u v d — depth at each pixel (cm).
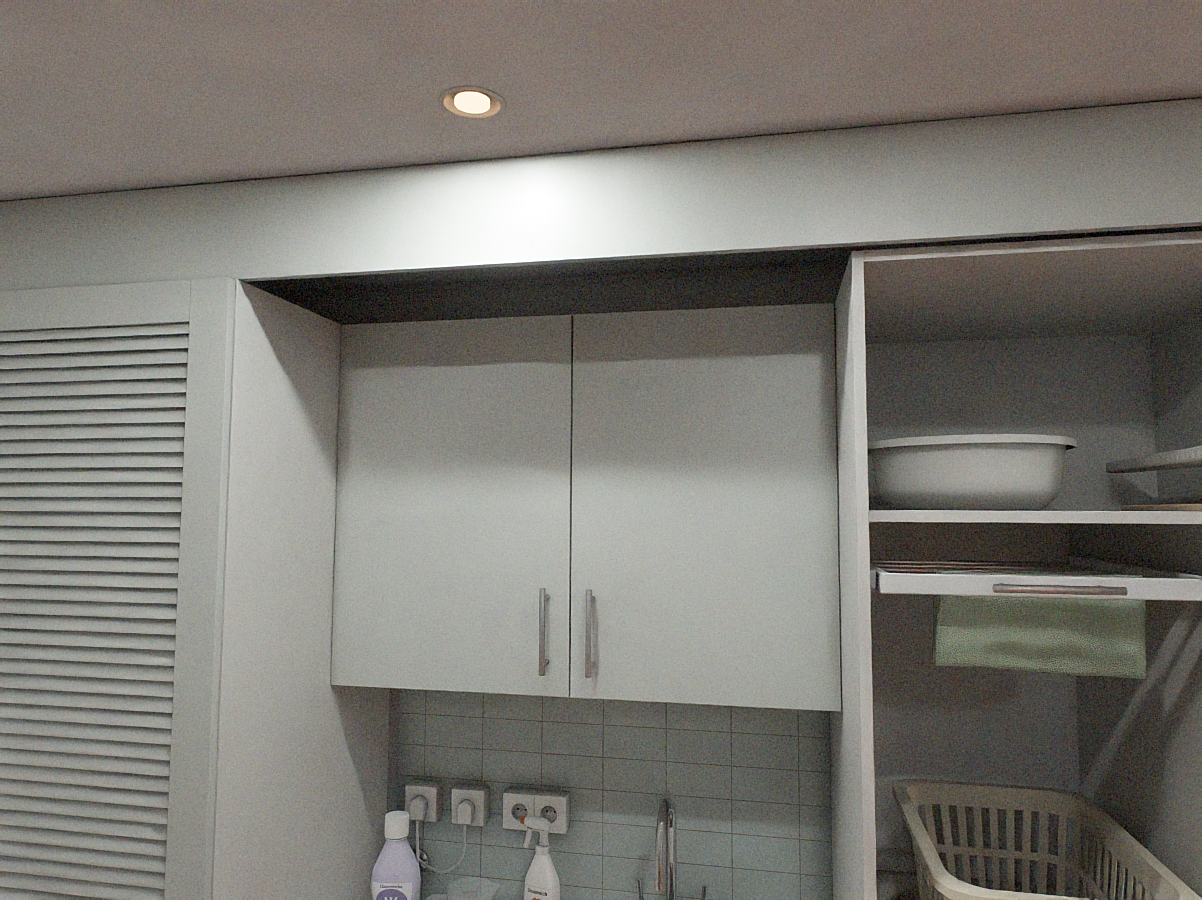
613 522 162.0
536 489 165.7
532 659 163.2
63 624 143.3
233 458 141.7
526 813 192.7
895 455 144.4
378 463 173.2
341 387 176.3
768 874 183.2
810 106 117.6
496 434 168.4
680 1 93.4
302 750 161.5
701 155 128.1
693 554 158.3
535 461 166.2
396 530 171.2
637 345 163.8
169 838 135.5
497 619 165.3
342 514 174.0
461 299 209.8
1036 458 135.4
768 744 185.3
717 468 158.7
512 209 133.8
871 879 118.8
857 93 113.9
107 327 146.9
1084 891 148.9
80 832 140.3
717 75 109.3
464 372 170.8
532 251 132.5
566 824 189.6
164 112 120.3
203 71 108.9
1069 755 172.7
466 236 135.1
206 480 139.2
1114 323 166.1
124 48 103.6
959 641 123.0
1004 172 118.7
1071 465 176.9
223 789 138.1
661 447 161.2
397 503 171.6
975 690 177.4
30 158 136.4
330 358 173.5
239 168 140.0
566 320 167.2
